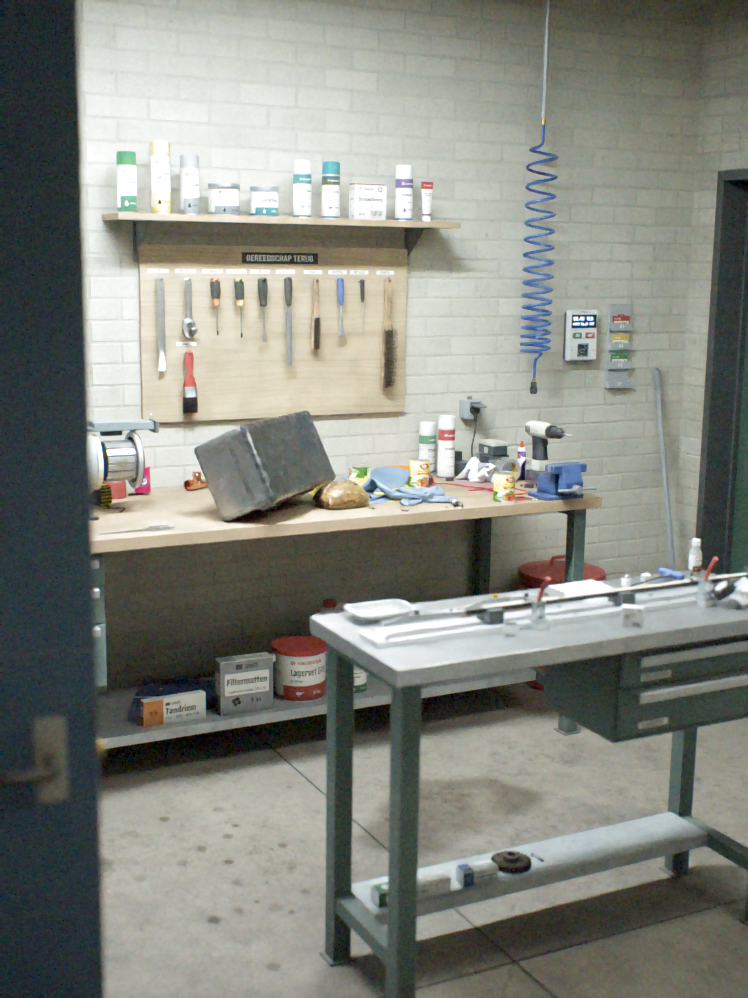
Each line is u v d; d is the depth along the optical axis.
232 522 4.069
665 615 3.143
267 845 3.847
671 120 5.383
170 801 4.147
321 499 4.296
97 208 4.371
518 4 4.964
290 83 4.604
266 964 3.200
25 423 1.664
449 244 5.008
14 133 1.597
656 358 5.561
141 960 3.211
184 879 3.630
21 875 1.771
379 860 3.761
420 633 2.907
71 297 1.654
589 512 5.540
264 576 4.892
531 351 5.082
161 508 4.278
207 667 4.849
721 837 3.532
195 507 4.303
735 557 5.659
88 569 1.725
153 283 4.483
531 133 5.089
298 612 4.984
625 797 4.228
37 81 1.595
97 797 1.786
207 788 4.252
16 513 1.681
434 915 3.451
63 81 1.604
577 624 3.055
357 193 4.617
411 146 4.862
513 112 5.036
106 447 4.076
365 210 4.645
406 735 2.791
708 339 5.470
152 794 4.199
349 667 3.080
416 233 4.845
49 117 1.607
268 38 4.540
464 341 5.113
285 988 3.097
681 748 3.622
